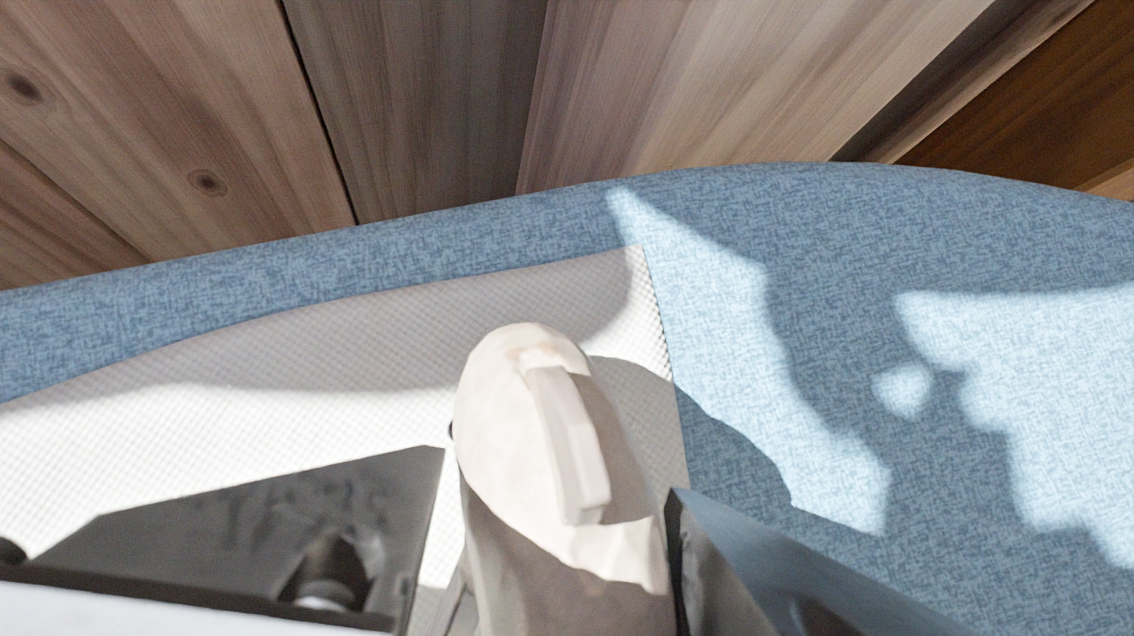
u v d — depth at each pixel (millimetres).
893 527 174
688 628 110
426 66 384
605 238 182
